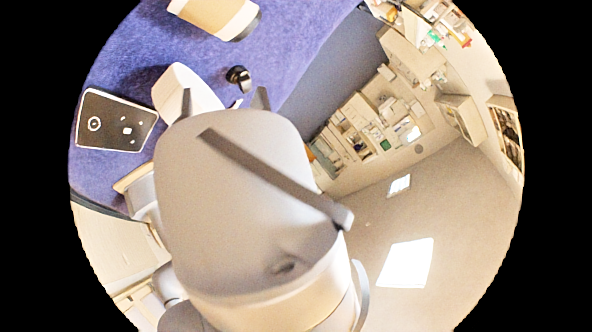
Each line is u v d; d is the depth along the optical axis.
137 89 0.081
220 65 0.170
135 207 0.154
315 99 2.142
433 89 1.763
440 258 0.672
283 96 0.394
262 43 0.179
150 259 0.713
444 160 1.812
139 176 0.182
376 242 1.832
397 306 0.594
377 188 3.641
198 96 0.113
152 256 0.790
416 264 0.846
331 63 1.373
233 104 0.287
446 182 1.416
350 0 0.124
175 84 0.083
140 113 0.102
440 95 1.691
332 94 2.370
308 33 0.203
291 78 0.335
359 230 2.530
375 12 0.484
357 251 1.971
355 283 1.322
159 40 0.056
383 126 3.122
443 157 1.902
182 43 0.087
